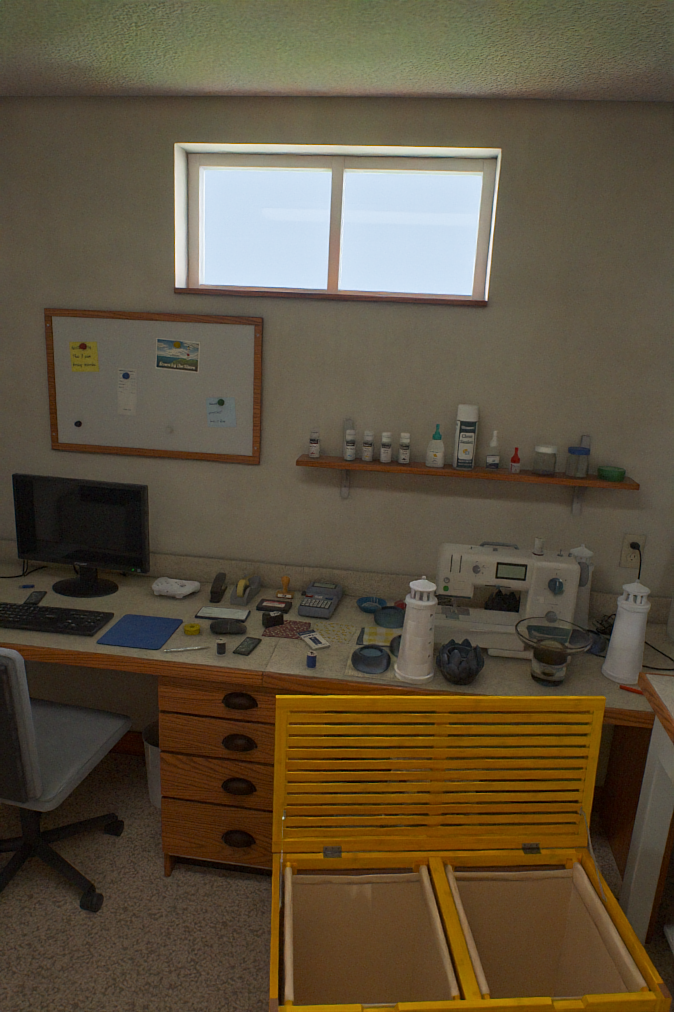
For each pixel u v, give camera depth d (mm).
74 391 2321
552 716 1505
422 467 2137
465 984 1225
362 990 1591
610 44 1554
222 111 2057
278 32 1584
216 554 2415
